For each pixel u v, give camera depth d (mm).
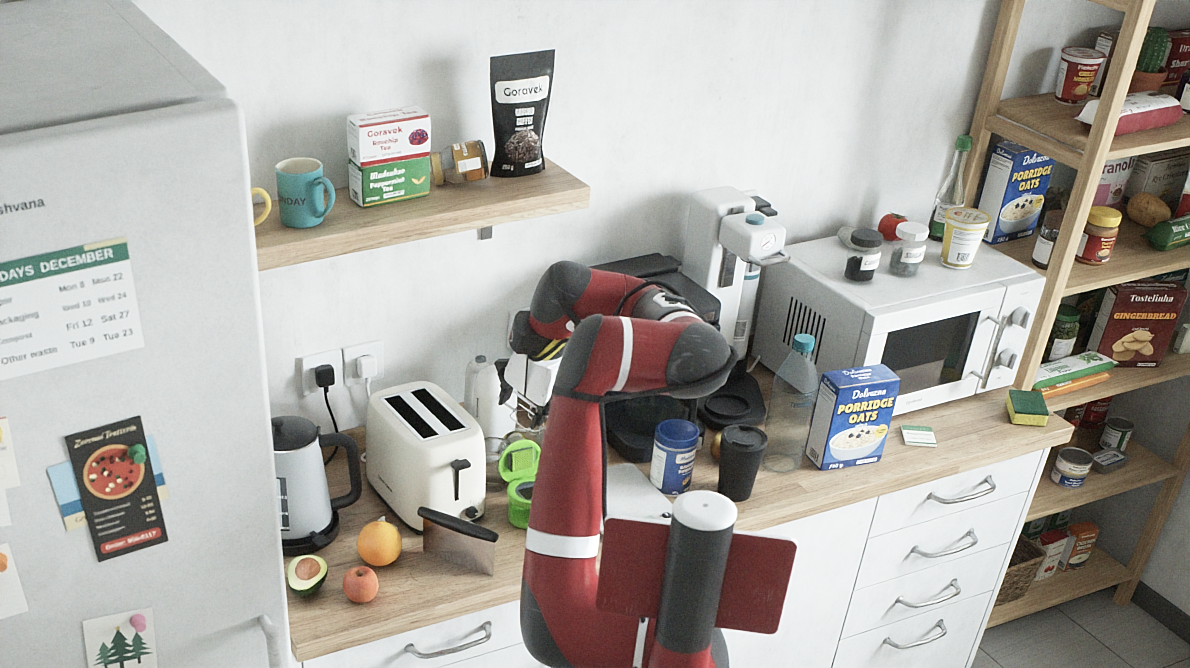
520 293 2620
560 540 1844
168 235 1559
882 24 2543
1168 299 2933
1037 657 3462
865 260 2563
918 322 2551
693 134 2540
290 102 2198
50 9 1861
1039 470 2786
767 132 2602
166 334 1639
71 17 1821
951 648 3089
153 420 1709
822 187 2742
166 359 1661
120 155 1477
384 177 2224
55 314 1565
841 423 2498
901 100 2677
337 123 2253
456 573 2352
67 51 1687
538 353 2243
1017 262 2668
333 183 2320
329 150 2278
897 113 2695
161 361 1660
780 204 2728
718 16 2398
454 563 2375
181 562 1869
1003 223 2848
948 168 2842
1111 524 3638
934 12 2571
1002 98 2776
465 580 2336
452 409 2424
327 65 2182
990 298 2588
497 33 2259
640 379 1789
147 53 1663
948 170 2845
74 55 1671
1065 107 2710
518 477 2470
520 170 2329
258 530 1887
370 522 2484
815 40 2509
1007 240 2888
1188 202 2939
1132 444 3399
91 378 1637
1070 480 3232
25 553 1759
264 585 1955
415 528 2434
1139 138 2562
